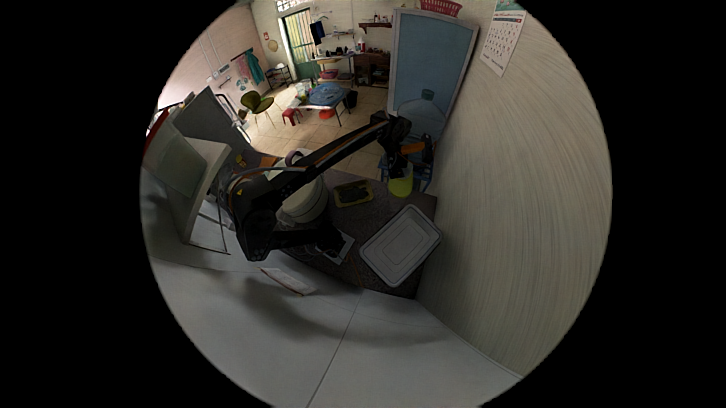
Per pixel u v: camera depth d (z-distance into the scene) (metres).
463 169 0.547
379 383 0.069
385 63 2.158
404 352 0.145
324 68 2.772
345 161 1.944
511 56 0.178
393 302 0.481
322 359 0.093
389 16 1.419
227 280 0.141
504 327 0.113
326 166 0.287
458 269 0.366
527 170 0.190
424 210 0.783
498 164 0.302
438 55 0.529
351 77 2.596
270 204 0.211
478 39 0.352
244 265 0.245
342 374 0.076
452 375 0.074
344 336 0.166
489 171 0.345
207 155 0.182
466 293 0.274
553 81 0.078
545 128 0.132
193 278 0.073
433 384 0.063
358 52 2.079
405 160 0.524
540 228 0.135
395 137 0.424
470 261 0.322
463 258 0.364
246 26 1.043
